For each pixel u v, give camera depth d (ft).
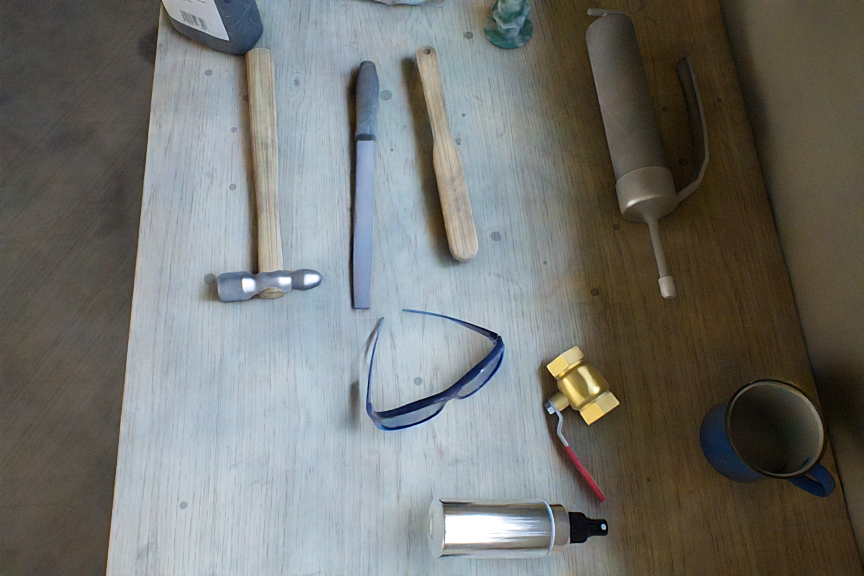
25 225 5.812
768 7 2.554
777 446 2.280
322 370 2.373
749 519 2.210
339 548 2.177
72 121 6.164
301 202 2.594
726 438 2.081
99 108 6.211
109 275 5.660
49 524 4.997
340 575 2.150
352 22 2.882
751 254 2.526
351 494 2.233
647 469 2.263
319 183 2.622
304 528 2.197
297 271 2.429
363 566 2.159
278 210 2.542
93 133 6.122
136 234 5.787
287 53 2.827
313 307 2.452
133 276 5.658
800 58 2.364
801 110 2.375
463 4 2.916
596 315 2.444
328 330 2.423
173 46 2.837
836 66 2.168
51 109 6.206
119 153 6.053
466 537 1.960
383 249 2.529
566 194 2.609
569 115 2.729
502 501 2.062
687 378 2.367
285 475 2.253
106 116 6.183
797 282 2.460
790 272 2.503
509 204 2.593
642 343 2.410
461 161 2.656
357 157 2.611
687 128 2.710
